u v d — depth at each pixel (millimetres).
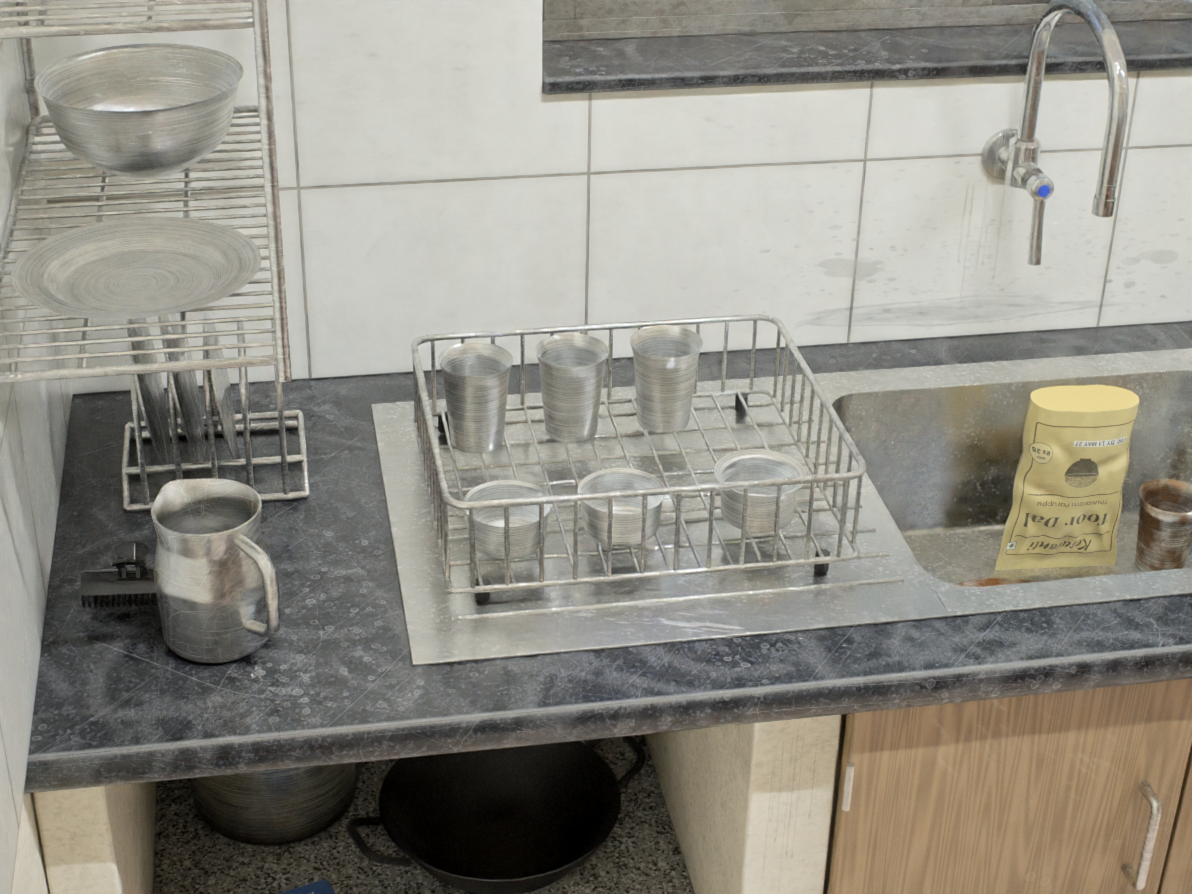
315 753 1518
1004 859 1750
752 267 2060
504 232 1988
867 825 1698
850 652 1620
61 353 1916
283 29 1840
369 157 1921
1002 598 1690
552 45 1995
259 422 1949
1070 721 1679
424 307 2015
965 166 2045
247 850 1987
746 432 1943
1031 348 2128
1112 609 1683
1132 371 2078
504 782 2052
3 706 1375
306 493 1816
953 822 1715
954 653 1621
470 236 1984
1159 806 1708
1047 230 2102
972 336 2152
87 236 1509
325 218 1945
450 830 2011
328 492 1832
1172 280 2164
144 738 1502
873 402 2031
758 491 1785
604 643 1620
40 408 1717
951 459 2081
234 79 1679
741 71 1936
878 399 2031
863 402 2029
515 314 2038
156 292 1448
